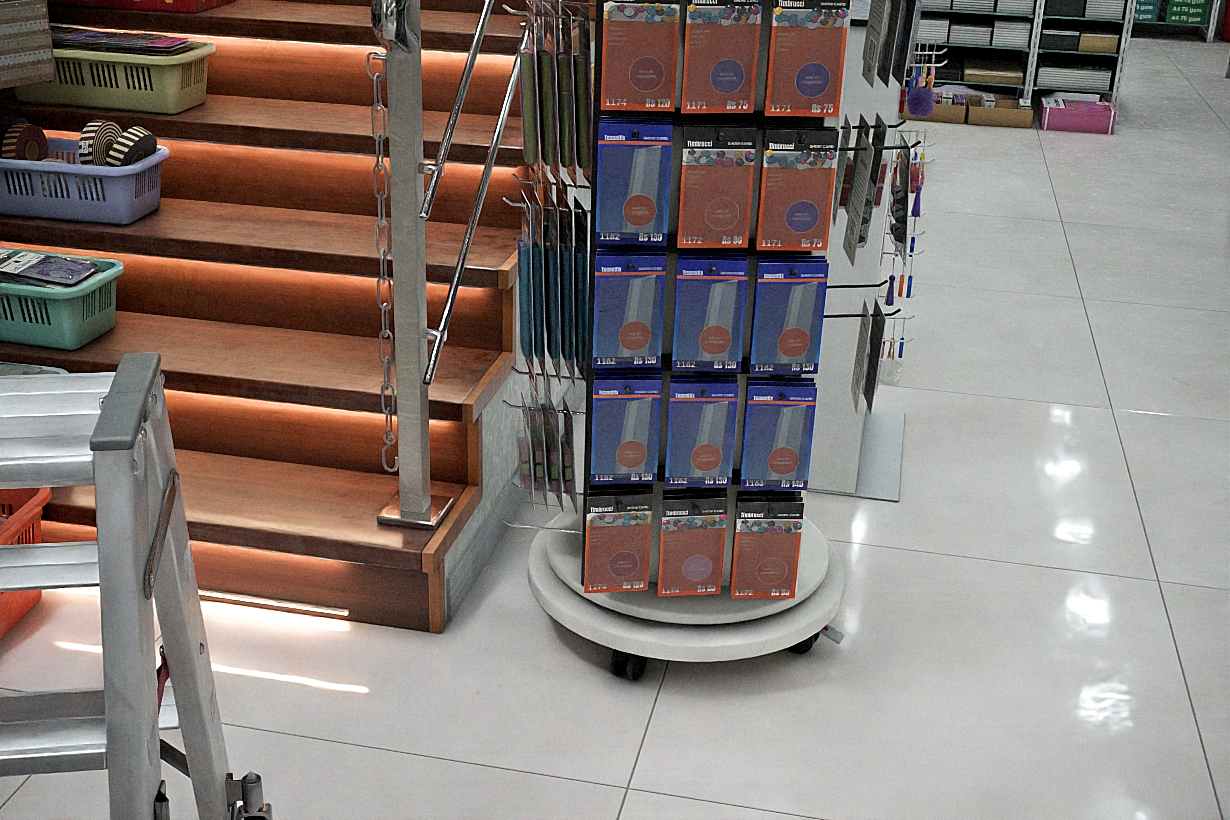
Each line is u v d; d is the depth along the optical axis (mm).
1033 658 2340
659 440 2149
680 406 2005
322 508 2392
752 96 1850
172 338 2629
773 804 1986
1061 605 2496
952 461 3020
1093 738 2146
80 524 2387
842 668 2298
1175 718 2199
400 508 2364
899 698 2226
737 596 2126
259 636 2334
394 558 2282
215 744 1711
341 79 2937
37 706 1250
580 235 2113
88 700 1261
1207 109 6532
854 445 2818
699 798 1993
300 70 2948
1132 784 2049
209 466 2524
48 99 2861
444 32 2825
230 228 2702
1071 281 4162
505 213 2744
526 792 1994
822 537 2401
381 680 2231
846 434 2812
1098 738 2147
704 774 2042
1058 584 2562
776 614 2233
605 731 2127
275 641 2322
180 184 2864
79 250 2721
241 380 2468
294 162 2794
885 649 2352
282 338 2645
